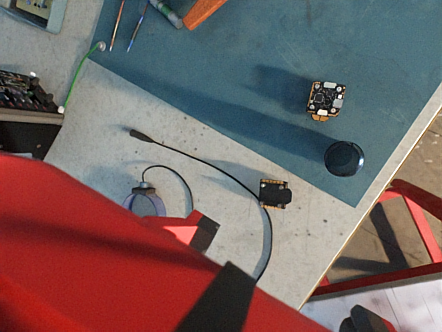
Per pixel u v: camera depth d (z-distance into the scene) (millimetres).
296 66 272
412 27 232
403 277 354
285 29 273
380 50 243
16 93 364
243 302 57
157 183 356
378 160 251
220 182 320
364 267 978
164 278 56
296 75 273
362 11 245
